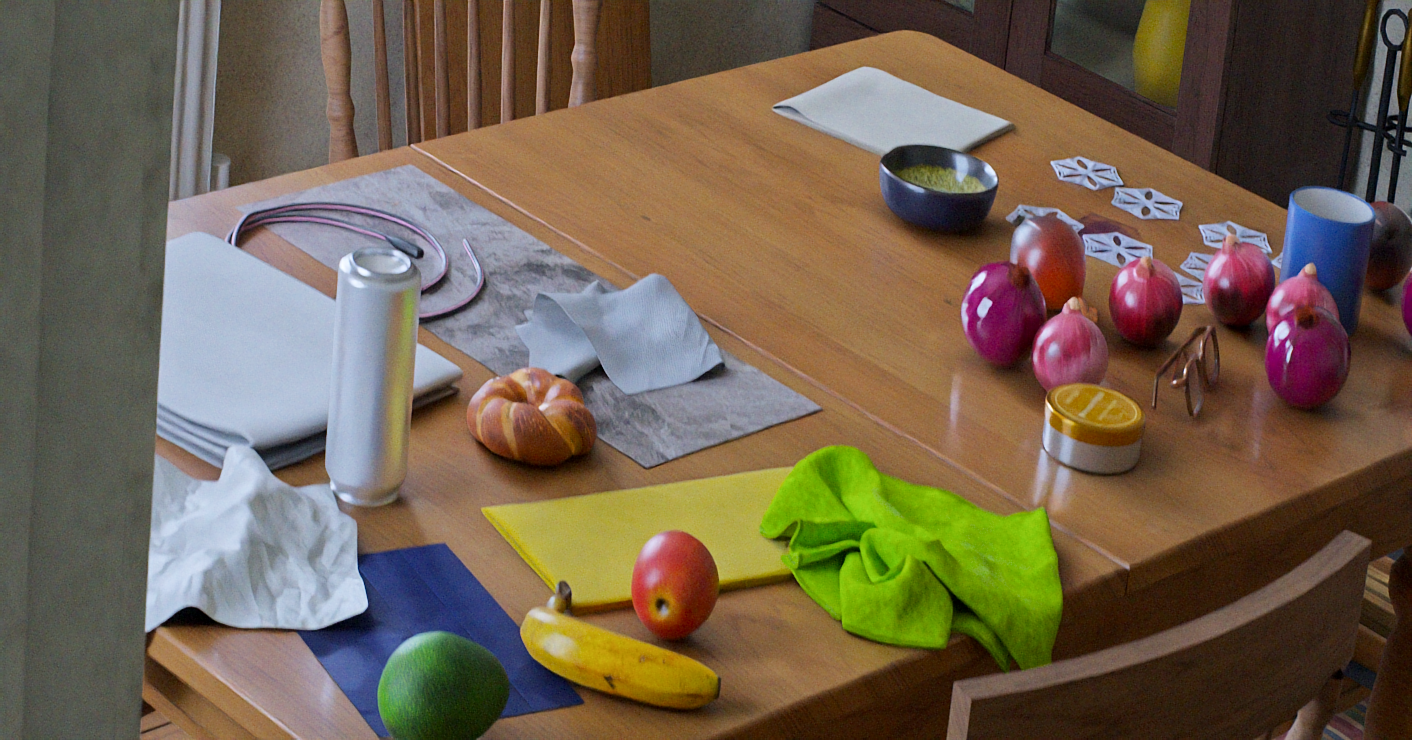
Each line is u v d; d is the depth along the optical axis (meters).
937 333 3.380
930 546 2.896
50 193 1.067
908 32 4.093
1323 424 3.324
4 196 1.040
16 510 1.075
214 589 2.731
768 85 3.884
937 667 2.863
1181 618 3.206
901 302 3.431
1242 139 5.368
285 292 3.208
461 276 3.339
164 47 1.086
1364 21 5.236
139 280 1.104
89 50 1.063
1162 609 3.179
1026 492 3.115
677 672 2.699
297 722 2.622
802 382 3.246
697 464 3.075
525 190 3.540
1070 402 3.191
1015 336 3.299
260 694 2.649
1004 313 3.296
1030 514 3.048
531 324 3.246
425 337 3.218
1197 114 5.328
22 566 1.082
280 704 2.641
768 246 3.503
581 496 2.990
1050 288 3.432
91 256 1.085
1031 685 2.468
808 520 2.927
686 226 3.518
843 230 3.564
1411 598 3.545
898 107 3.867
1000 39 5.577
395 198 3.475
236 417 2.968
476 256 3.367
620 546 2.918
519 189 3.541
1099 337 3.267
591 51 4.099
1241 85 5.328
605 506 2.975
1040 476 3.147
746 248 3.492
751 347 3.302
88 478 1.108
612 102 3.777
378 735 2.621
